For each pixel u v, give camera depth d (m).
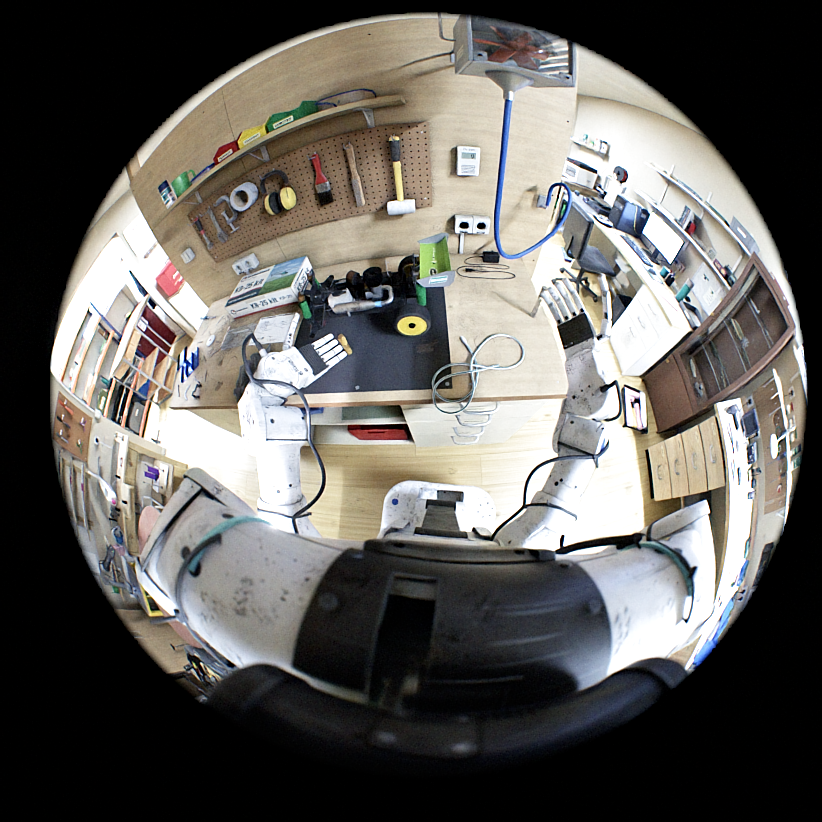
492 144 0.478
